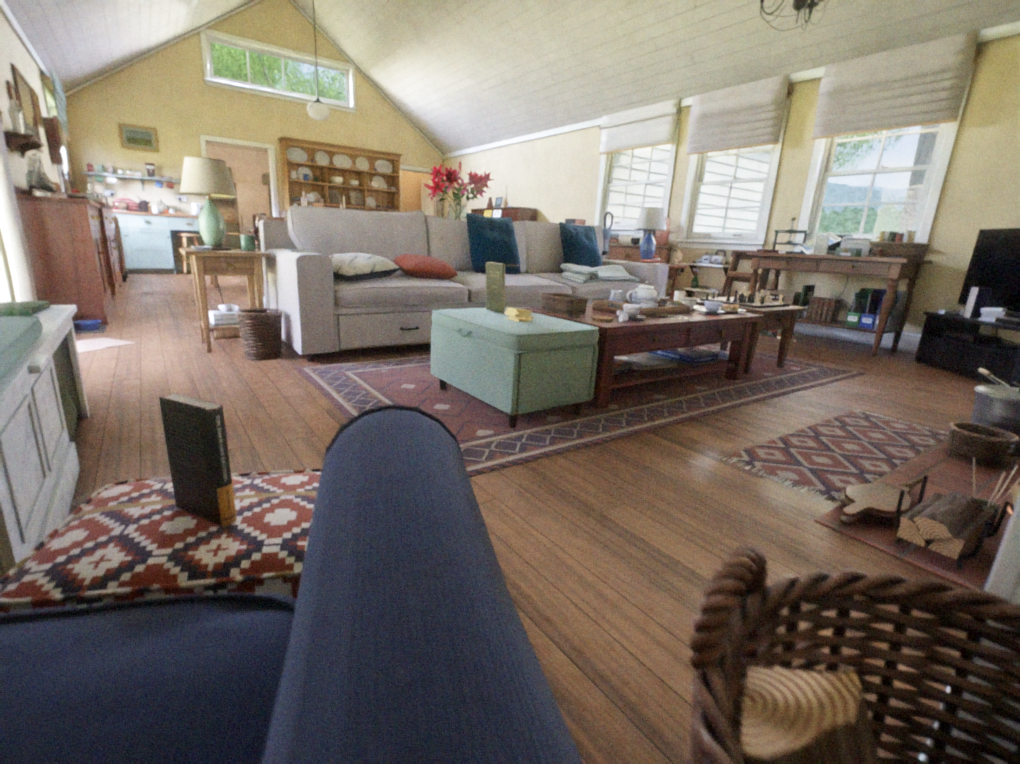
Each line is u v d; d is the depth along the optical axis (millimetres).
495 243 3860
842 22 4129
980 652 515
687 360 2863
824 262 4154
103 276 3962
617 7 5114
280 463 1628
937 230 4039
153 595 674
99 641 446
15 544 899
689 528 1367
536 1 5587
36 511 1033
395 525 319
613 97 6268
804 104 4723
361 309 2971
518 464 1709
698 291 5864
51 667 416
